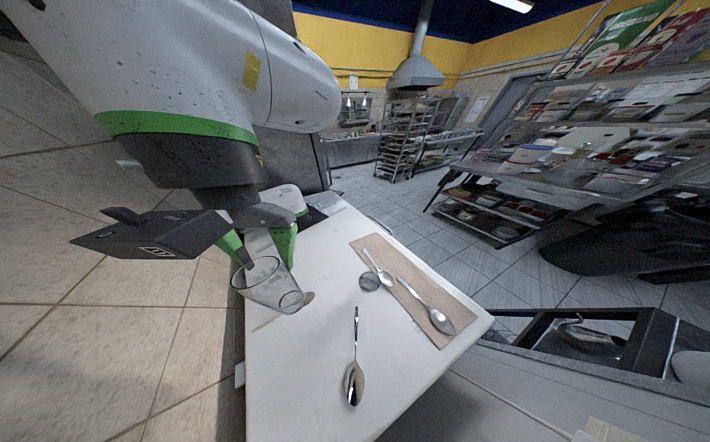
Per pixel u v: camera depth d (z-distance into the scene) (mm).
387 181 2930
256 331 368
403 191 2530
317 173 958
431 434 337
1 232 181
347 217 755
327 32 2293
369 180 3022
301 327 370
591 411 239
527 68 2982
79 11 66
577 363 308
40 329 171
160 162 102
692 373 259
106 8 68
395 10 2438
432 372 295
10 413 138
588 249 1044
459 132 2502
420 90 3345
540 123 1003
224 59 101
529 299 1037
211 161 112
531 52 2863
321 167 938
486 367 425
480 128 3782
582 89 2624
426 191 2487
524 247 1414
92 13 67
